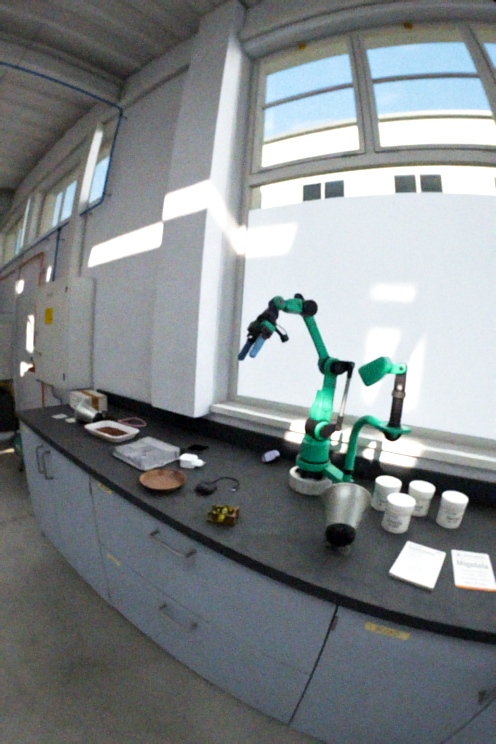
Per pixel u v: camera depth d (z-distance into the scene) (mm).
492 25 457
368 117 996
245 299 1481
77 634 1041
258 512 830
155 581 907
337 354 1251
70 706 651
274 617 637
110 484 935
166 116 1526
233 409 1379
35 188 2947
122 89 1813
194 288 1316
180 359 1397
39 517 1622
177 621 875
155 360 1498
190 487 952
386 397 1149
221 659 776
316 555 641
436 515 785
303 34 990
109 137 2085
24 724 482
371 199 1085
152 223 1628
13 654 794
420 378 1067
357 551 649
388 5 648
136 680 870
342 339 1233
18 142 2427
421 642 432
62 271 2356
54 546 1654
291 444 1227
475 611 397
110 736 570
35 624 1015
